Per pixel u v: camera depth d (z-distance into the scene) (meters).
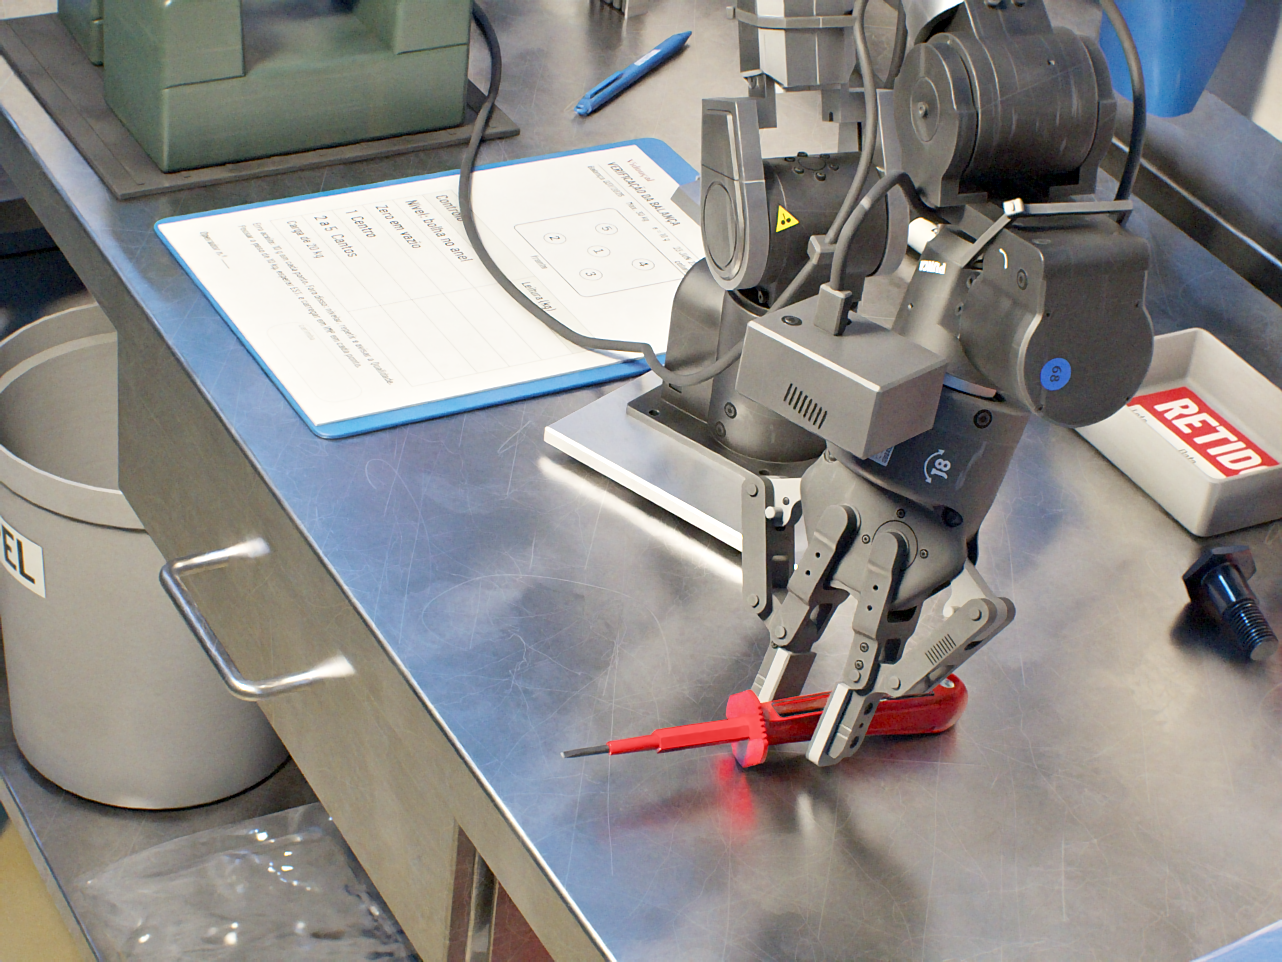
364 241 1.532
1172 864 1.176
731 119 1.286
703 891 1.133
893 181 1.096
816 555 1.183
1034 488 1.403
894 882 1.149
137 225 1.532
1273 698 1.278
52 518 1.912
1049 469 1.419
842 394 1.068
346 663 1.329
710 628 1.280
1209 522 1.374
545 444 1.392
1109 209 1.083
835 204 1.298
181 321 1.454
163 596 1.936
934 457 1.136
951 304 1.130
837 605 1.209
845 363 1.070
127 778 2.040
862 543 1.177
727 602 1.298
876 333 1.097
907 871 1.156
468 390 1.418
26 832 2.048
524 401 1.423
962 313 1.113
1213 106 1.650
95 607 1.945
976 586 1.153
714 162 1.308
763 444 1.359
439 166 1.622
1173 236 1.640
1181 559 1.364
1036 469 1.418
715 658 1.262
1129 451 1.412
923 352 1.089
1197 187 1.678
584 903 1.121
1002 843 1.176
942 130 1.098
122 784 2.044
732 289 1.311
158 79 1.541
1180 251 1.625
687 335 1.373
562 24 1.798
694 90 1.737
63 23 1.716
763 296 1.321
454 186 1.594
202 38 1.534
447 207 1.573
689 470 1.361
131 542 1.906
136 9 1.548
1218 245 1.671
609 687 1.237
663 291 1.519
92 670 1.982
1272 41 1.516
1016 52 1.098
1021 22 1.110
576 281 1.519
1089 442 1.442
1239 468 1.425
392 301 1.483
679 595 1.299
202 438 1.416
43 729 2.046
